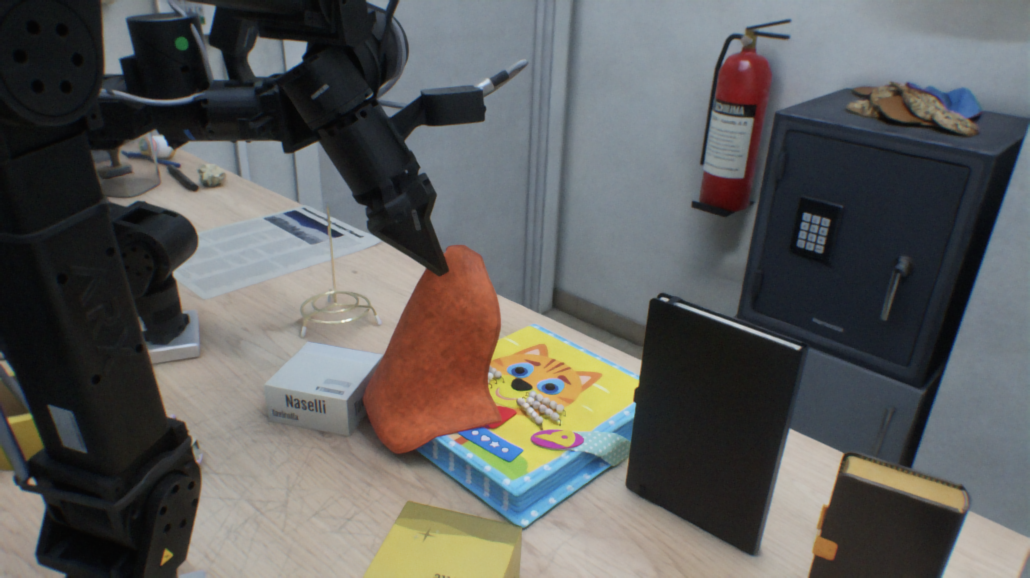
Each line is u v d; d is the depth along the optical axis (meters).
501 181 2.531
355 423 0.717
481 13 2.219
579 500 0.642
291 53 1.739
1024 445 1.445
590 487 0.657
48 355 0.378
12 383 0.469
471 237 2.513
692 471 0.602
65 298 0.364
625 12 2.295
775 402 0.532
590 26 2.397
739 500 0.581
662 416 0.603
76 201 0.360
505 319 0.924
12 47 0.300
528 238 2.725
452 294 0.654
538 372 0.759
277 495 0.635
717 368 0.554
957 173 1.443
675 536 0.608
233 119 0.690
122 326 0.401
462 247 0.667
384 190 0.576
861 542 0.505
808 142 1.622
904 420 1.654
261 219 1.191
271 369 0.807
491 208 2.539
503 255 2.670
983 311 1.421
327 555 0.578
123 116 0.689
